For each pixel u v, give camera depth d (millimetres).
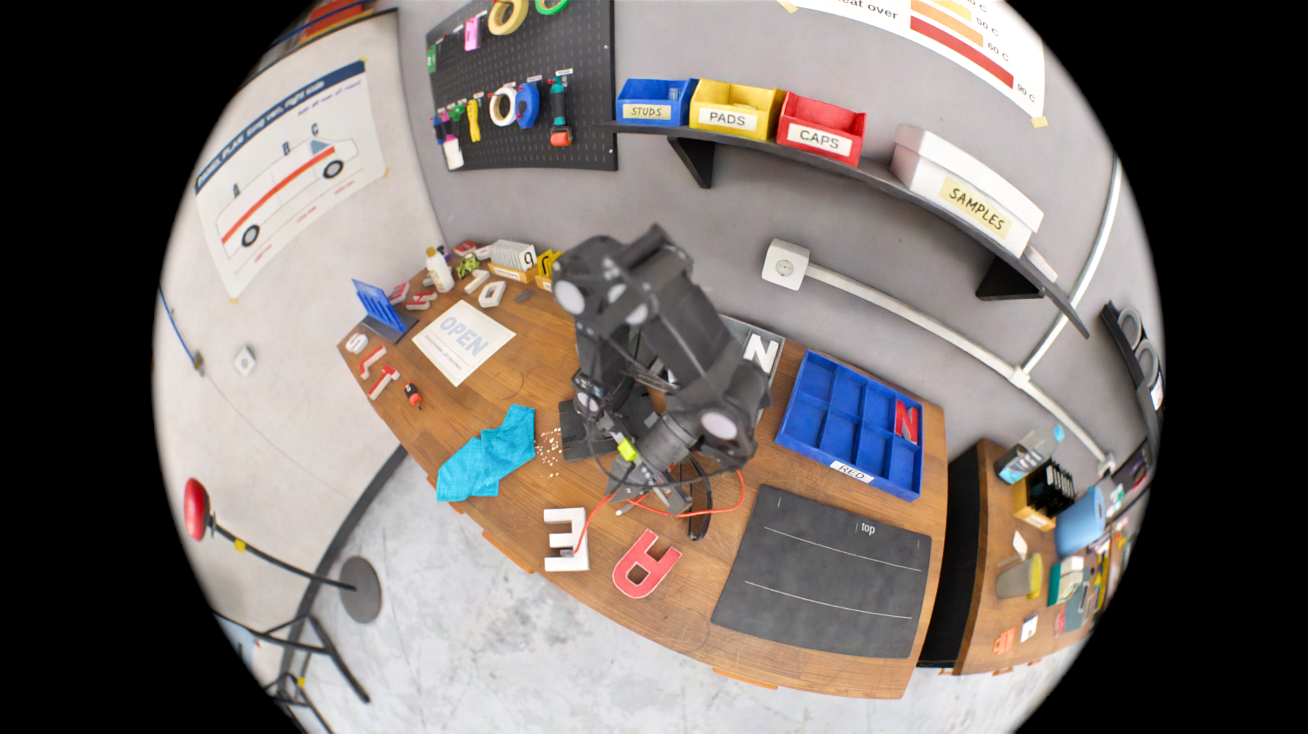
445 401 600
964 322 451
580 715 697
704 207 614
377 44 334
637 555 415
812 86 334
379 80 479
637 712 727
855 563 397
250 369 435
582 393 444
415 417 568
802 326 703
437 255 783
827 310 638
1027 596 221
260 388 508
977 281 383
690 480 323
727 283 728
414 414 573
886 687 233
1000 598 267
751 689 781
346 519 1005
